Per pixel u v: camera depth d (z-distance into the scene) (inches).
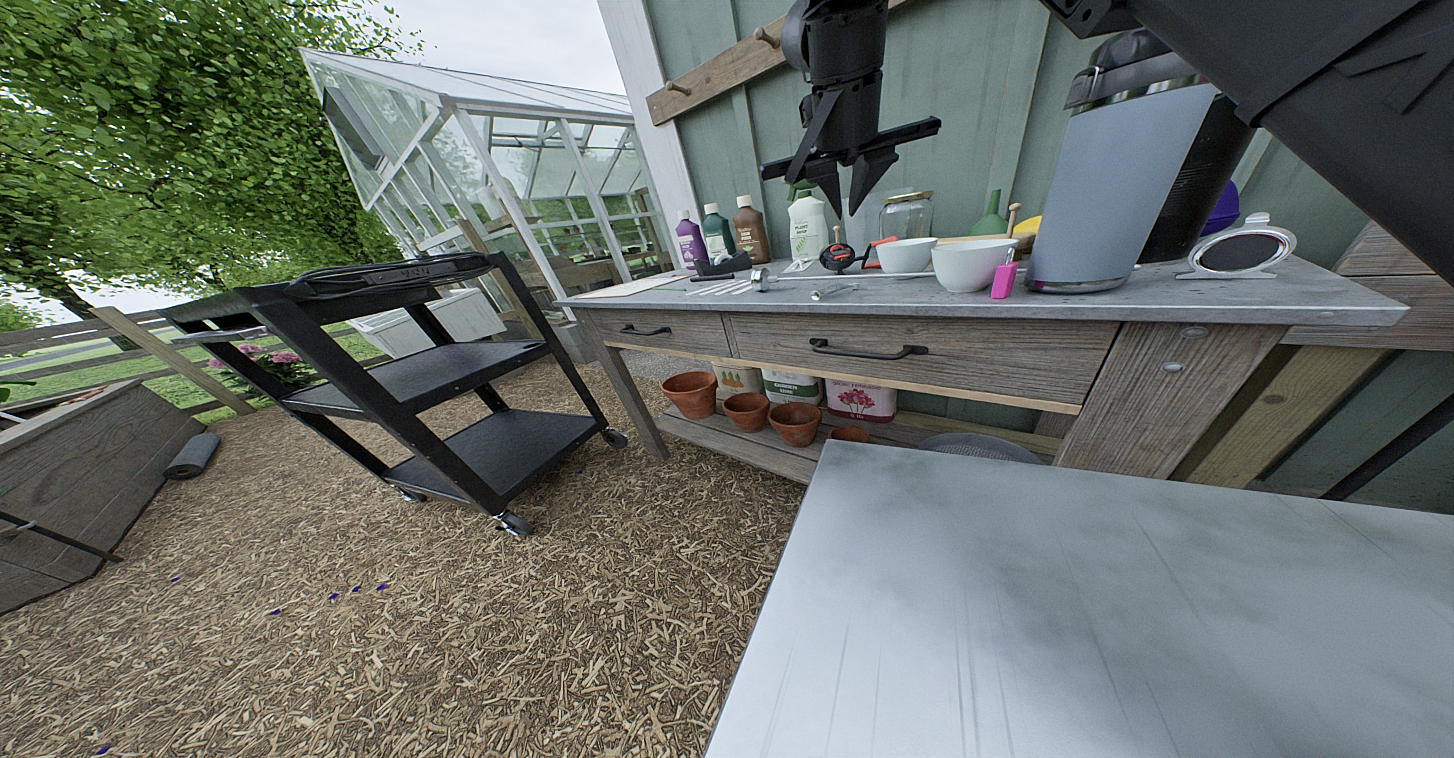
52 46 288.15
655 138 45.05
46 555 48.12
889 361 20.58
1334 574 5.36
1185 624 5.09
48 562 47.80
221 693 32.18
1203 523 6.40
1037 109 25.73
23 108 323.76
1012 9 23.74
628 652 29.87
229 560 49.31
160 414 96.00
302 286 26.93
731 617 31.19
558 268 100.73
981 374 17.89
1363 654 4.51
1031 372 16.47
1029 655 5.05
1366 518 6.04
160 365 300.86
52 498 54.93
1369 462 22.03
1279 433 25.15
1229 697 4.35
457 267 37.42
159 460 80.97
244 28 360.55
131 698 33.10
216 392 110.86
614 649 30.27
